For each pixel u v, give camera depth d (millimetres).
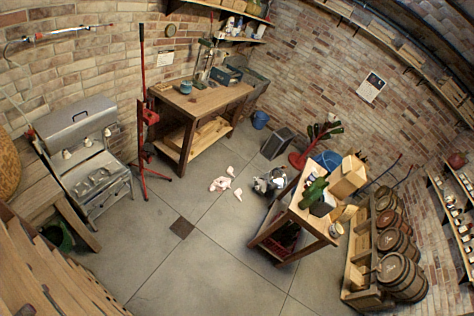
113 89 1281
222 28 1833
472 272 832
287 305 1686
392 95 2062
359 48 1971
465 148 1502
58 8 582
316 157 2260
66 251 1241
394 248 1586
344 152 3002
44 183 733
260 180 2288
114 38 988
